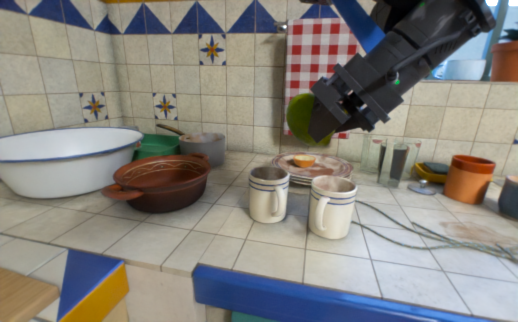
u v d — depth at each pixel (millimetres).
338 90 236
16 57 641
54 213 479
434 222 493
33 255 366
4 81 620
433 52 209
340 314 310
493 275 357
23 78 661
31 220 453
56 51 737
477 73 750
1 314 253
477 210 547
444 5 197
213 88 896
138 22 884
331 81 226
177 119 964
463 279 348
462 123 756
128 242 403
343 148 858
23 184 493
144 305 393
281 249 400
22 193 513
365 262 376
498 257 395
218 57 859
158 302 383
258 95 868
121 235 420
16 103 650
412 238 438
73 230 429
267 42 810
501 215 528
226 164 796
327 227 422
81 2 799
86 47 830
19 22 639
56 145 696
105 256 375
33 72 683
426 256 393
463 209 549
